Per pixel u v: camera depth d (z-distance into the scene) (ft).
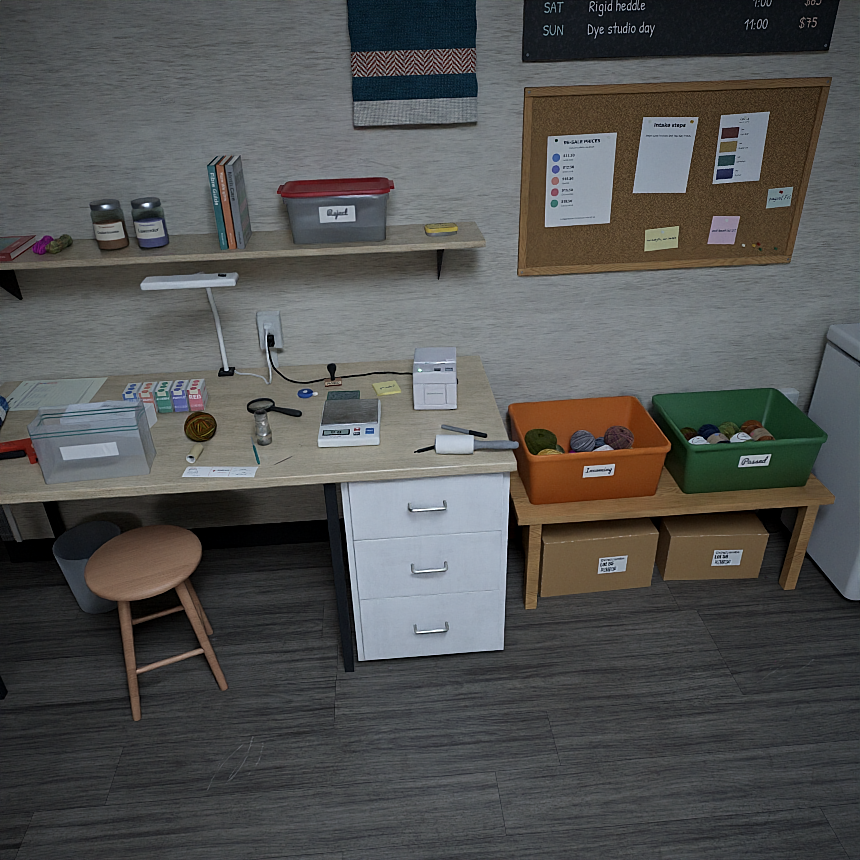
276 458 6.475
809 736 6.749
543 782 6.414
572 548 8.114
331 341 8.092
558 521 7.635
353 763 6.623
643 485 7.753
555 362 8.439
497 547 6.862
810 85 7.112
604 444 8.371
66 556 8.352
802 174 7.546
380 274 7.761
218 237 7.251
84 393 7.698
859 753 6.584
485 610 7.245
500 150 7.238
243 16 6.503
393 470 6.269
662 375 8.635
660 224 7.698
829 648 7.659
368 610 7.123
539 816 6.145
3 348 7.834
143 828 6.140
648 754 6.628
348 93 6.877
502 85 6.948
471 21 6.556
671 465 8.128
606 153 7.295
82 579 8.041
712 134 7.288
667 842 5.928
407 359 8.251
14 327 7.730
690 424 8.684
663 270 7.991
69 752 6.796
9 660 7.795
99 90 6.700
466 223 7.488
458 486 6.485
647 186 7.483
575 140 7.211
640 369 8.572
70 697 7.349
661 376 8.640
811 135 7.353
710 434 8.283
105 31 6.476
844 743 6.677
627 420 8.589
